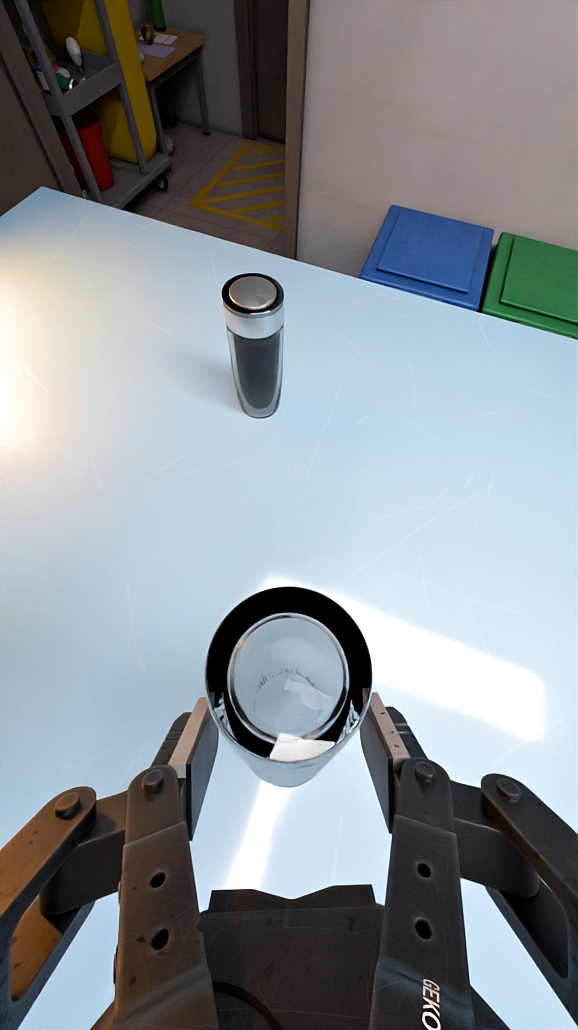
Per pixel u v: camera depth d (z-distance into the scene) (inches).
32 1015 10.68
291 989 1.98
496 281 36.81
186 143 100.20
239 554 16.89
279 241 83.04
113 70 65.51
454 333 24.14
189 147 99.35
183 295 24.46
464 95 34.78
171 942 2.02
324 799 13.12
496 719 14.49
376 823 12.90
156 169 82.13
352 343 23.28
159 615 15.56
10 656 14.62
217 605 15.85
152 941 2.04
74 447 18.94
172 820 3.02
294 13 33.76
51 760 13.23
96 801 3.29
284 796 13.10
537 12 29.72
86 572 16.19
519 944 11.79
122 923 2.12
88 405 20.15
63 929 2.88
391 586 16.59
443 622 16.01
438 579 16.84
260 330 14.61
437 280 35.81
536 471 19.70
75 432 19.35
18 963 2.67
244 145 101.31
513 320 34.86
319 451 19.58
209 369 21.73
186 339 22.71
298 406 20.85
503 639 15.82
